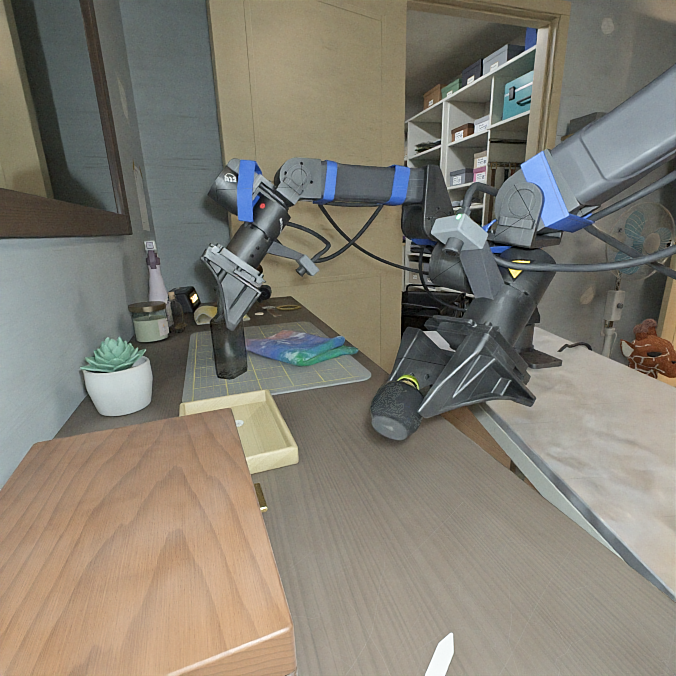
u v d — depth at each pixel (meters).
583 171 0.314
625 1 1.953
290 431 0.474
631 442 0.488
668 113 0.278
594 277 2.366
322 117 1.520
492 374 0.352
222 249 0.576
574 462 0.450
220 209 1.638
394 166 0.652
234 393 0.582
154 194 1.551
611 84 2.053
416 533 0.310
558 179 0.328
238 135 1.368
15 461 0.411
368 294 1.836
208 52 1.484
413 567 0.279
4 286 0.429
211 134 1.557
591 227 0.380
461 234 0.334
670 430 0.513
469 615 0.244
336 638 0.232
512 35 2.920
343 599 0.257
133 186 1.242
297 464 0.407
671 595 0.291
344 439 0.453
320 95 1.496
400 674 0.213
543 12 1.836
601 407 0.582
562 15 1.859
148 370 0.544
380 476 0.383
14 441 0.414
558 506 0.432
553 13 1.847
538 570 0.274
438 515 0.329
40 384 0.485
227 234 1.672
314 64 1.457
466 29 2.811
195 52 1.471
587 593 0.256
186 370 0.687
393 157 1.740
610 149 0.303
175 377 0.665
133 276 1.090
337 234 1.673
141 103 1.462
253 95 1.363
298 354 0.687
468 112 3.321
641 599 0.251
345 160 1.615
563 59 1.919
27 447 0.438
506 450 0.551
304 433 0.469
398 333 1.996
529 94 2.438
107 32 1.117
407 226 0.713
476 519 0.323
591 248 2.300
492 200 2.937
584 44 1.947
